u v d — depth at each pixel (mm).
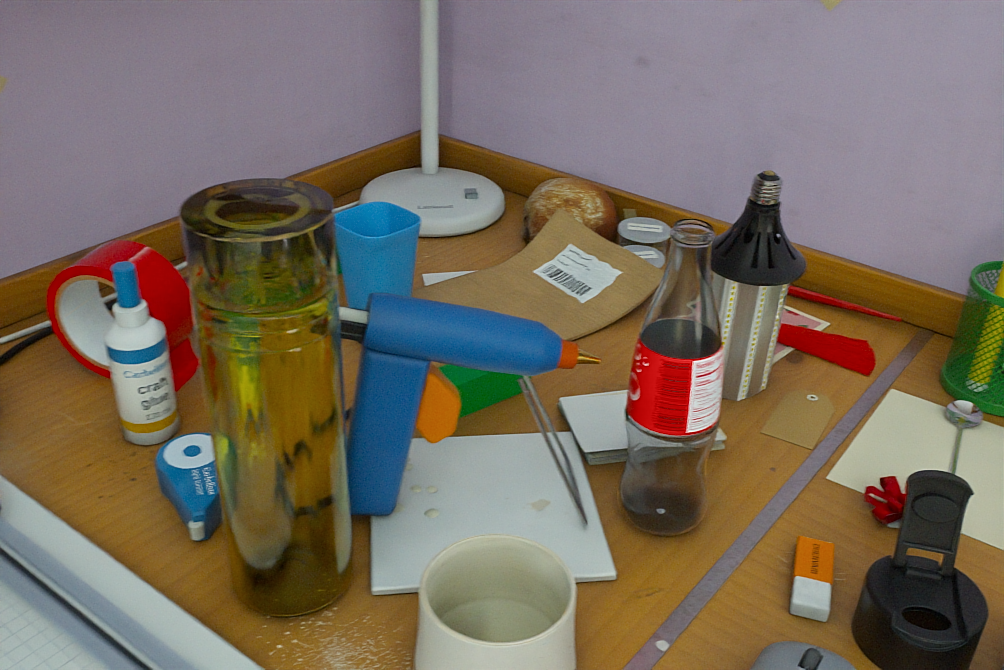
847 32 861
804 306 936
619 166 1061
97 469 695
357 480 631
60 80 834
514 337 593
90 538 635
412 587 601
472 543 548
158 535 640
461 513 658
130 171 916
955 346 838
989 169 832
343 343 851
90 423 741
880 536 662
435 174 1125
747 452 737
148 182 936
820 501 691
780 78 914
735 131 962
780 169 948
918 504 576
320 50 1048
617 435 730
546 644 492
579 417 750
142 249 773
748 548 646
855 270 924
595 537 642
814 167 927
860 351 853
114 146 895
